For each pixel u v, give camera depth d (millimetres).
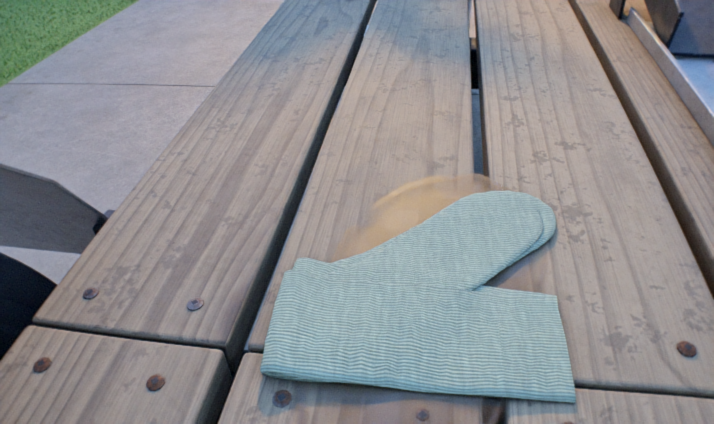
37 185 418
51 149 1376
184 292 368
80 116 1527
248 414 293
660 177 473
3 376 318
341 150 503
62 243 533
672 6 603
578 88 582
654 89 573
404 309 329
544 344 311
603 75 605
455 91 587
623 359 309
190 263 391
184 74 1745
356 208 432
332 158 493
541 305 334
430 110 556
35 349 334
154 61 1856
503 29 730
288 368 302
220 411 334
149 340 342
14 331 422
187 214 437
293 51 702
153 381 310
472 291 343
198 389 307
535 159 477
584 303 344
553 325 320
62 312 359
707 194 425
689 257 371
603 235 394
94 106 1578
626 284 355
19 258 1024
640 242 386
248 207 441
